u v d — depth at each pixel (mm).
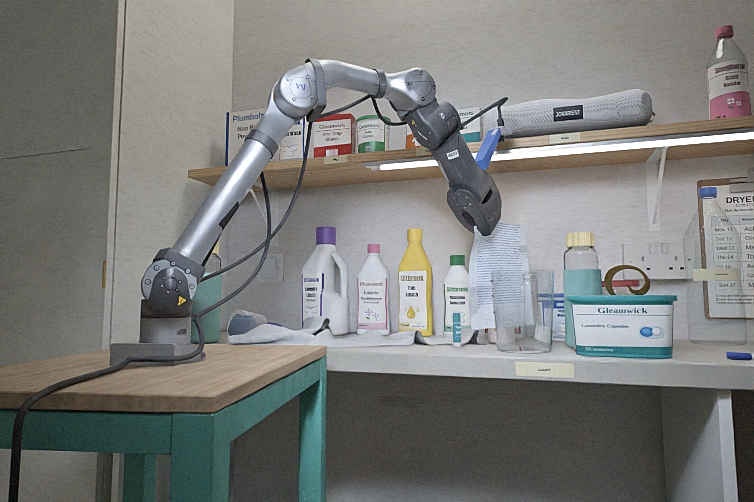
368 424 1363
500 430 1256
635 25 1241
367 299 1294
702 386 746
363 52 1464
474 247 1014
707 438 810
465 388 1291
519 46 1325
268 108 790
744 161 1143
